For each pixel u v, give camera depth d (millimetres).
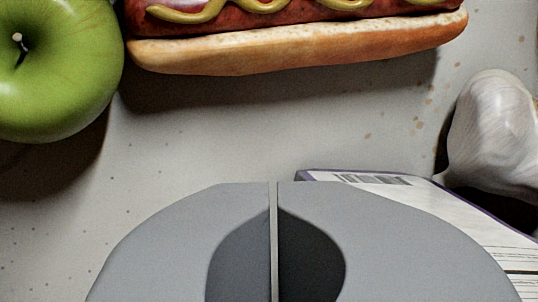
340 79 376
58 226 362
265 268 153
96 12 290
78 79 287
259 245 149
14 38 276
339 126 380
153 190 368
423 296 111
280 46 323
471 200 401
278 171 378
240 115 370
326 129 379
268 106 371
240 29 325
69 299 370
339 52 334
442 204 322
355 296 111
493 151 344
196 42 318
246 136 372
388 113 384
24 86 287
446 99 388
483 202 402
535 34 391
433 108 388
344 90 377
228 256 135
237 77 366
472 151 352
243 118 370
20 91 286
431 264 119
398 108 384
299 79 372
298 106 374
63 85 286
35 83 288
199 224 138
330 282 134
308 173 365
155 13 305
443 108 389
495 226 294
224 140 370
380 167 388
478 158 349
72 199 361
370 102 381
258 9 314
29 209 358
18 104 286
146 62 318
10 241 359
